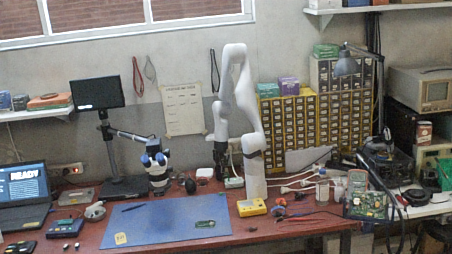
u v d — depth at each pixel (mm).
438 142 1916
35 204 1968
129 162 2205
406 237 2491
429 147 1869
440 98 1859
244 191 1977
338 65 1701
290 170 2115
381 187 1713
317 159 2094
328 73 1986
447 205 1684
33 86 2011
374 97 2179
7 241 1702
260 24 2019
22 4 4779
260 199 1823
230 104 1975
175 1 5064
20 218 1847
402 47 2130
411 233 2526
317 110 2053
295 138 2083
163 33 1988
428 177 1812
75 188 2149
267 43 2055
